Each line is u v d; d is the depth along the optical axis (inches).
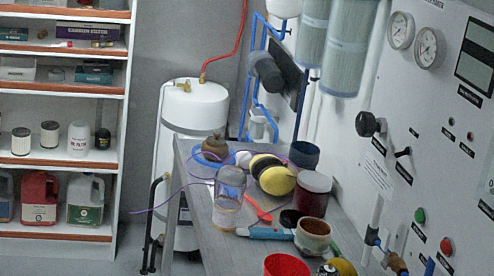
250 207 62.91
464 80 36.88
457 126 37.54
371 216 54.01
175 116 100.05
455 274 36.89
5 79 100.92
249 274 53.03
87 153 105.24
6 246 106.46
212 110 98.58
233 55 108.55
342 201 64.11
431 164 40.01
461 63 37.24
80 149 103.89
